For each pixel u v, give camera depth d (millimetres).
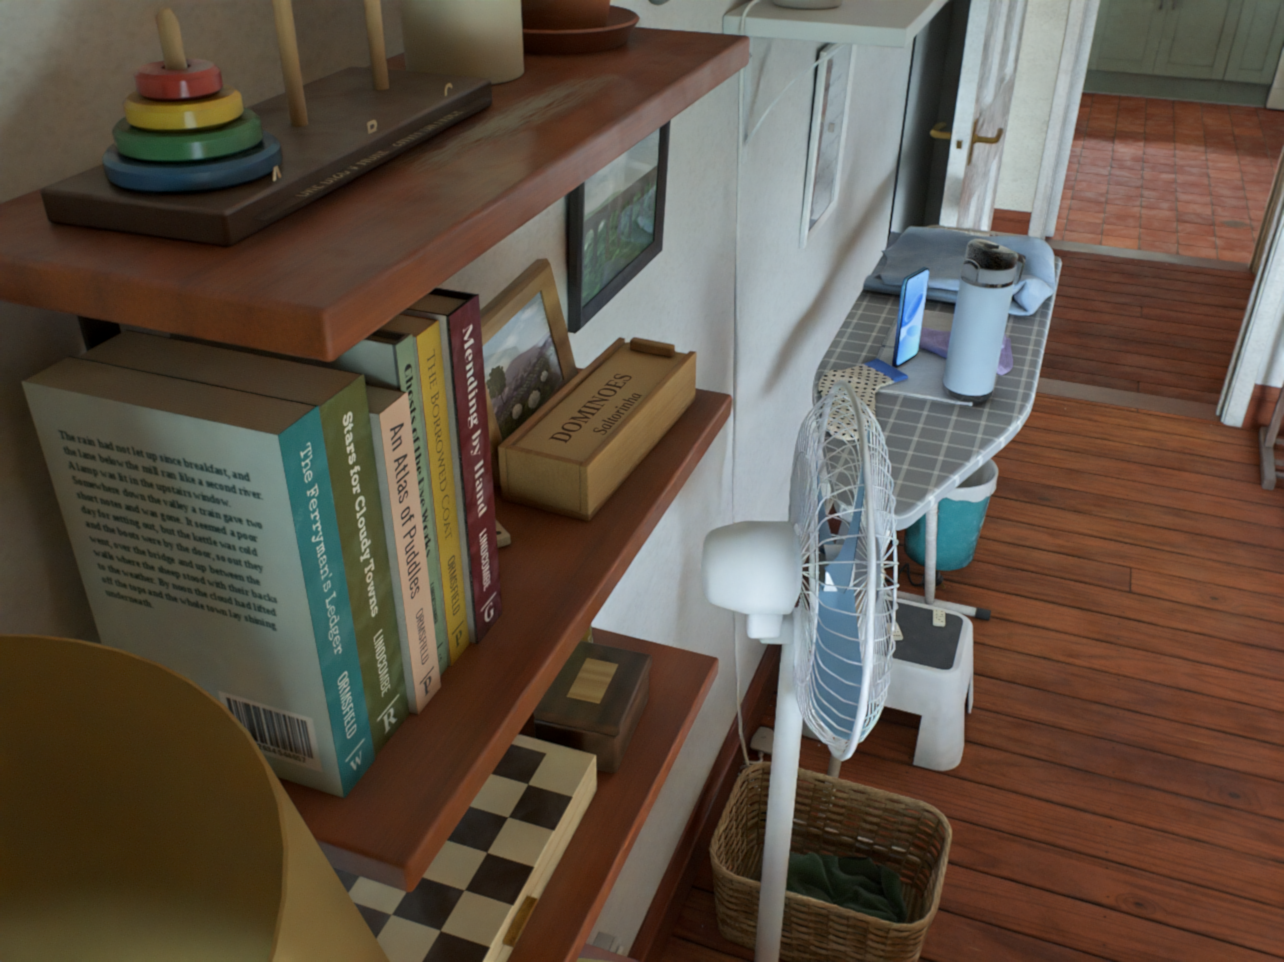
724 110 1475
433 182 503
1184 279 4692
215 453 474
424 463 573
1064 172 4938
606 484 780
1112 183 5770
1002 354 2033
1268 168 5998
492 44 645
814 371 2409
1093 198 5569
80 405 489
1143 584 2938
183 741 393
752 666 2387
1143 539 3110
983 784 2361
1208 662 2684
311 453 479
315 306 388
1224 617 2825
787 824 1499
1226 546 3084
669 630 1710
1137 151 6257
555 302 879
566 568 722
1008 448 3521
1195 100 7185
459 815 570
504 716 609
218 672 547
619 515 773
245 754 362
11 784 427
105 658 369
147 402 479
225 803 418
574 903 834
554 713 928
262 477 471
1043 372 3965
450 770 576
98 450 499
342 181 496
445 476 593
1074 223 5265
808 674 1226
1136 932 2061
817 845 2179
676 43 757
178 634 543
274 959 270
